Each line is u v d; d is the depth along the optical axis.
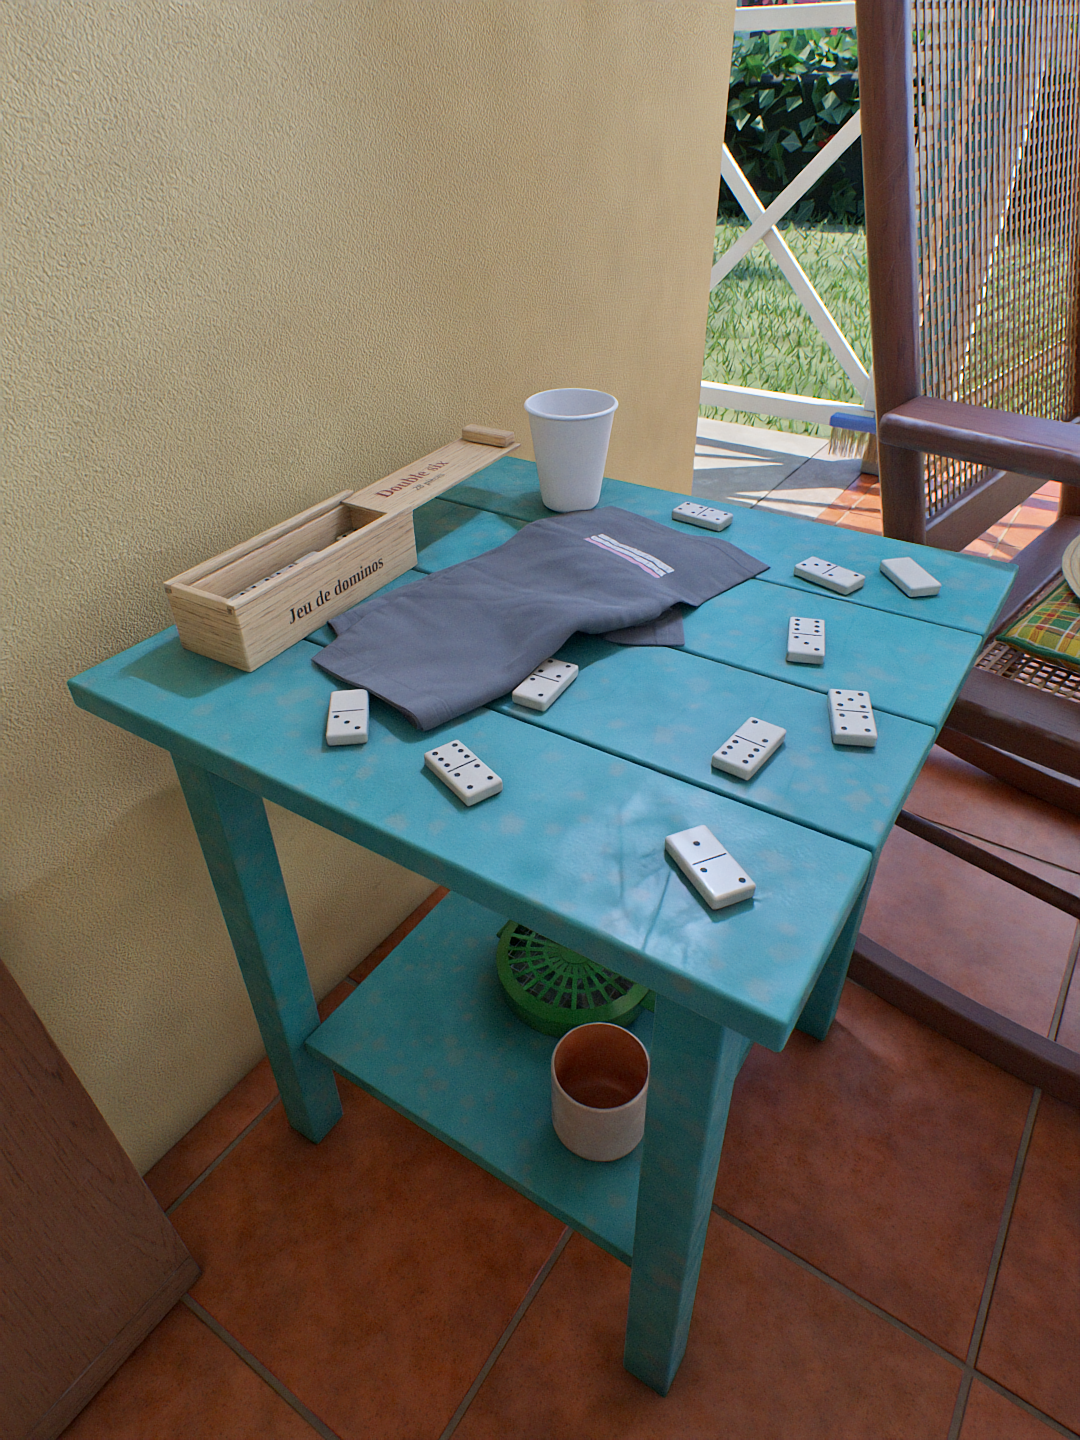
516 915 0.453
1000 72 0.800
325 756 0.536
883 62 0.659
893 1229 0.855
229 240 0.662
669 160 1.114
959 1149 0.915
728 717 0.559
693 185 1.181
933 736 0.545
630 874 0.454
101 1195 0.735
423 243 0.820
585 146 0.969
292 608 0.626
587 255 1.035
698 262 1.258
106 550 0.659
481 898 0.463
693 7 1.054
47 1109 0.688
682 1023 0.480
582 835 0.477
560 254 0.993
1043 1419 0.743
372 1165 0.912
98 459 0.632
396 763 0.529
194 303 0.655
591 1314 0.802
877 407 0.769
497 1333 0.792
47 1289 0.711
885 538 0.757
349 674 0.596
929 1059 0.995
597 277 1.066
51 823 0.694
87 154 0.566
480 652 0.614
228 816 0.671
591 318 1.083
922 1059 0.995
